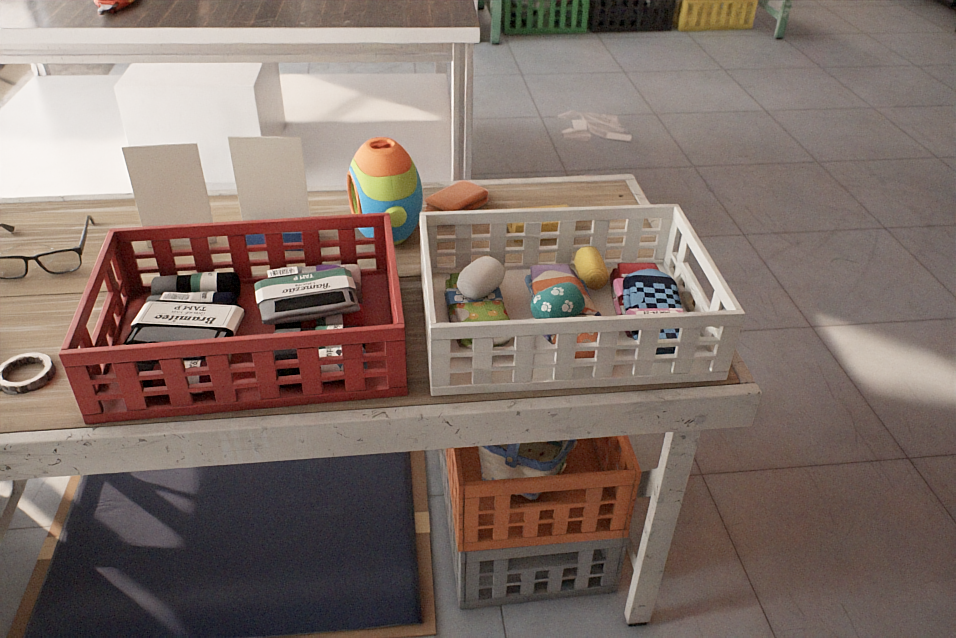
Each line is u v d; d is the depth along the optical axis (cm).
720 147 288.5
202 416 95.9
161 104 197.2
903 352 196.7
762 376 188.4
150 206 121.5
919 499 159.5
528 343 96.0
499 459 130.7
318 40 144.6
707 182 266.5
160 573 140.9
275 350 100.9
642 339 97.5
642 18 393.1
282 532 148.5
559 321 94.6
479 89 327.9
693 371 102.1
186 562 142.8
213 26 142.5
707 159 280.4
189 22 144.0
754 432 173.5
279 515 151.6
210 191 140.2
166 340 97.3
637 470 122.0
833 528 153.3
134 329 99.3
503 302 110.8
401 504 154.2
